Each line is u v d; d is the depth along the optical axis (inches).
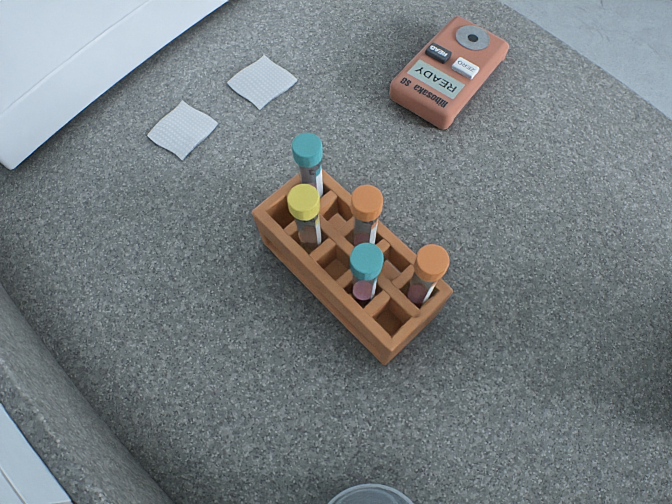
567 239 16.72
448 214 17.12
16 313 15.66
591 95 18.81
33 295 16.50
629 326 15.62
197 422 15.00
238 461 14.59
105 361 15.68
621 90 18.90
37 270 16.82
